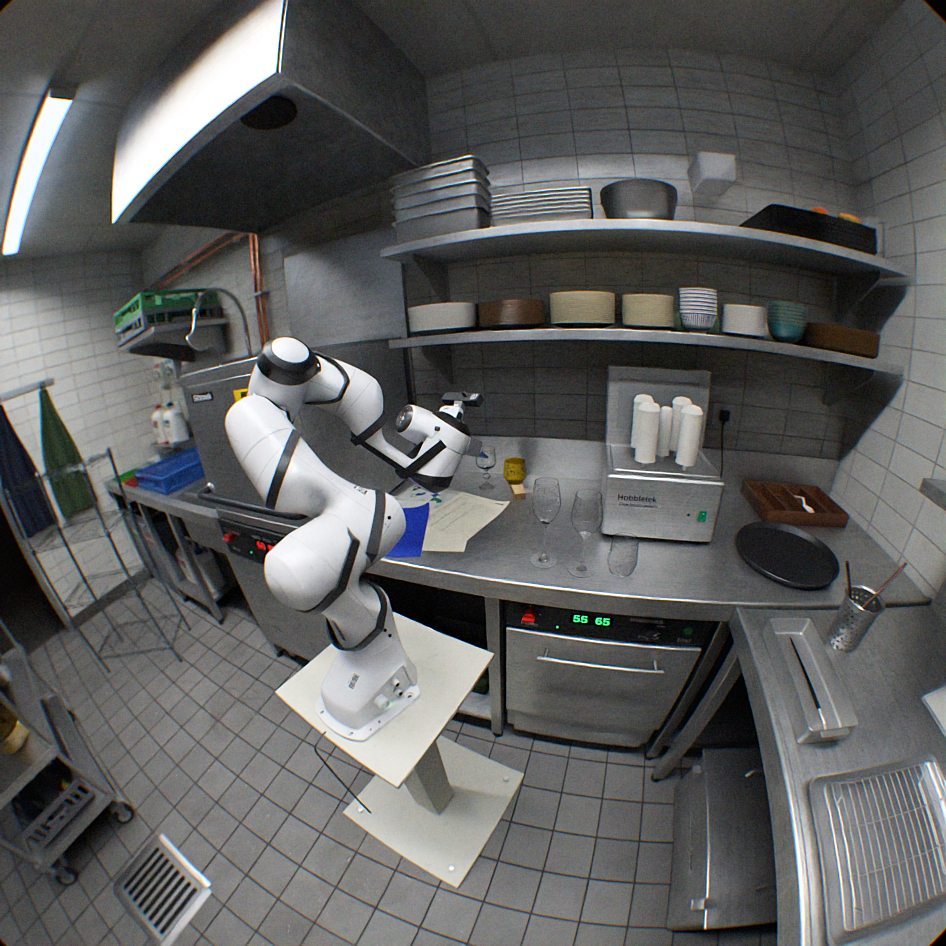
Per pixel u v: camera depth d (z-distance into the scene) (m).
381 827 0.839
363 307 1.369
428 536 1.050
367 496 0.540
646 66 0.655
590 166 0.912
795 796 0.246
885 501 0.671
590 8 0.480
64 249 1.142
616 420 1.060
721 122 0.668
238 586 2.137
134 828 0.588
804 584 0.634
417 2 0.481
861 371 0.687
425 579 0.902
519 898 0.606
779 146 0.620
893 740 0.230
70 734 0.714
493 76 0.837
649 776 0.930
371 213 1.221
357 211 1.233
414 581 0.919
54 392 1.378
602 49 0.669
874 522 0.719
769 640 0.512
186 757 0.966
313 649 1.359
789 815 0.228
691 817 0.631
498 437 1.412
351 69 0.559
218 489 1.169
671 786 0.869
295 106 0.776
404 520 0.578
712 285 0.942
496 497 1.264
